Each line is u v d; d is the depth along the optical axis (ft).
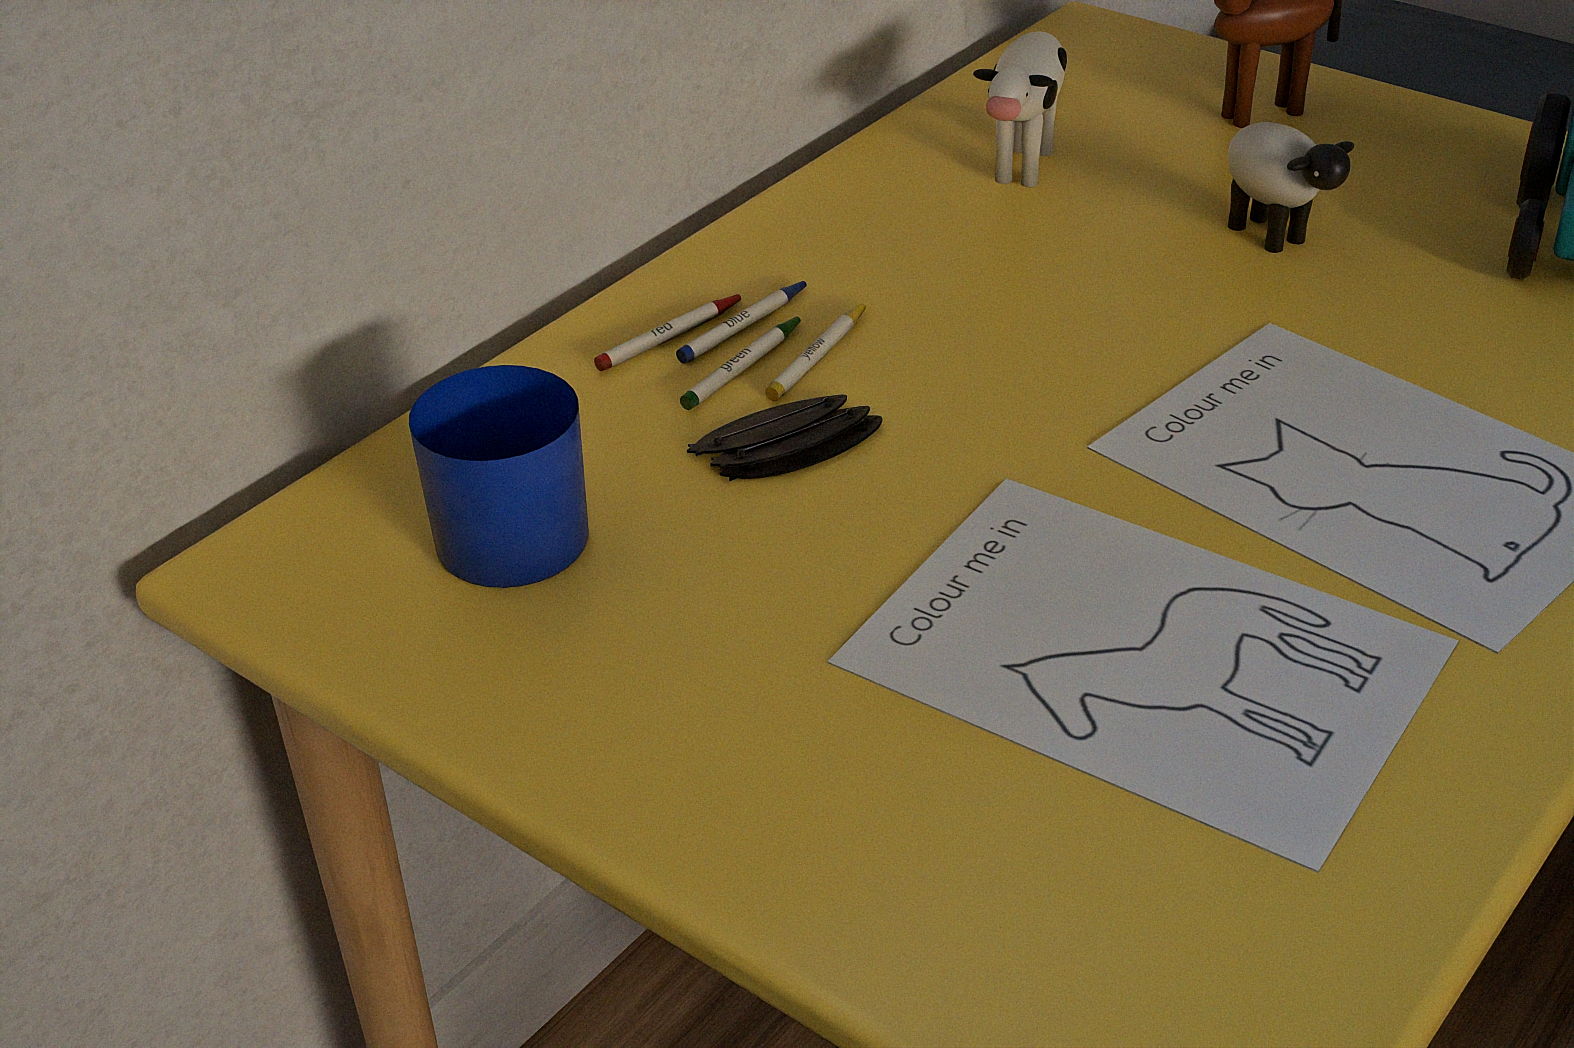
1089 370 3.137
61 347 2.629
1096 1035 2.104
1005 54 3.551
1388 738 2.446
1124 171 3.674
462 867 3.820
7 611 2.717
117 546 2.833
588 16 3.219
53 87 2.474
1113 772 2.413
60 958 3.041
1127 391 3.086
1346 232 3.469
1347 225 3.489
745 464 2.914
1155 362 3.150
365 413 3.143
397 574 2.770
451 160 3.089
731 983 4.315
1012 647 2.603
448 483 2.631
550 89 3.210
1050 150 3.728
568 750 2.476
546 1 3.127
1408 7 5.286
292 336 2.956
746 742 2.479
